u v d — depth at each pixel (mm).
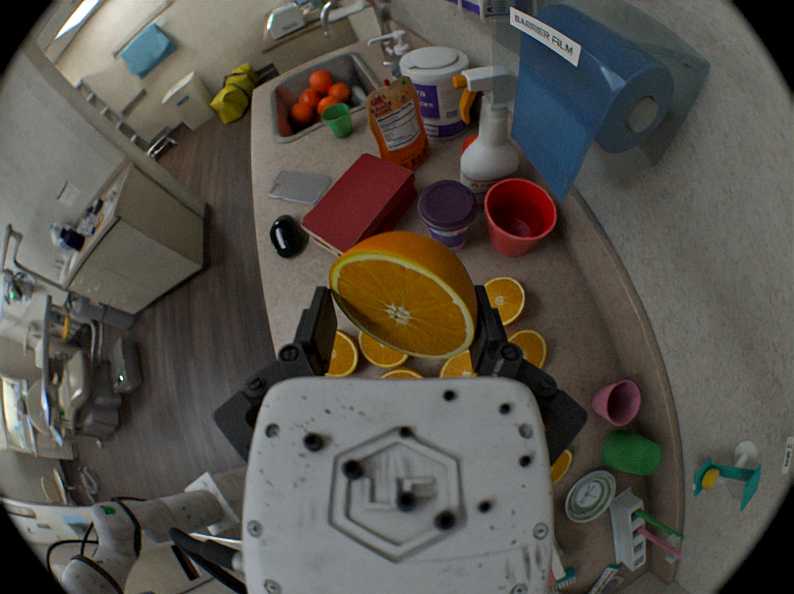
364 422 84
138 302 1603
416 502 62
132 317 1802
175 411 1474
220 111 2180
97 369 1479
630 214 270
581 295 413
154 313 1767
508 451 75
